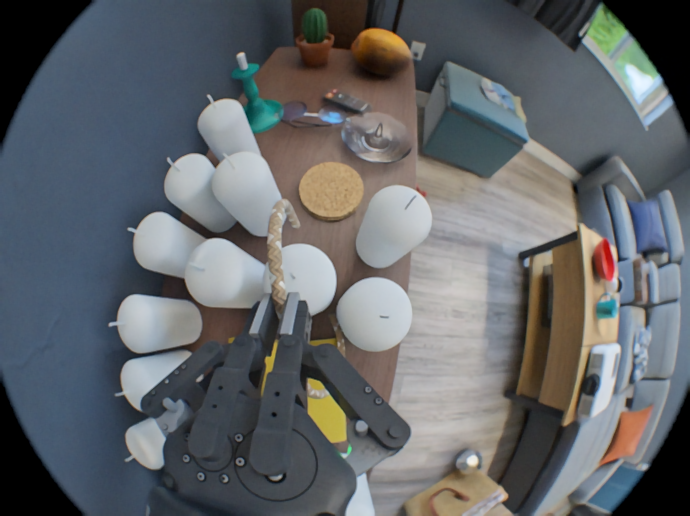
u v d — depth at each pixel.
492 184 1.116
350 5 0.335
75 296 0.168
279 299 0.132
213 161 0.349
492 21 0.461
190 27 0.208
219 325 0.296
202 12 0.201
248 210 0.237
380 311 0.189
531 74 0.650
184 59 0.259
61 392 0.090
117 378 0.248
